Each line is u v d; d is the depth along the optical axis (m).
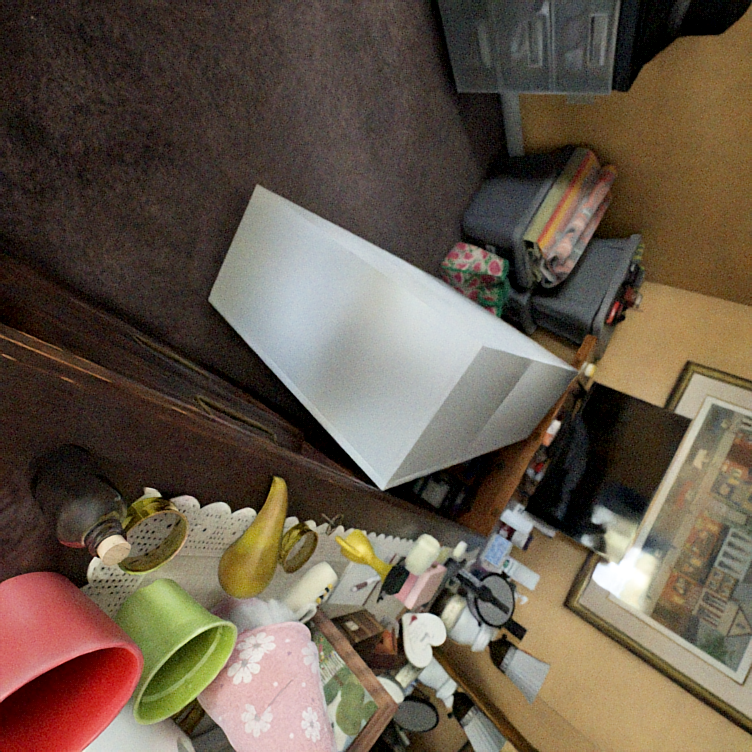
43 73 0.751
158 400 0.339
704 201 1.809
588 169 1.842
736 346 2.112
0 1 0.675
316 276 0.940
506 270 1.992
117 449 0.319
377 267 0.898
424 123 1.583
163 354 0.733
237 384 1.330
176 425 0.351
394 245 1.740
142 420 0.325
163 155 0.950
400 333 0.807
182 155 0.981
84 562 0.335
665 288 2.367
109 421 0.305
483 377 0.826
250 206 1.084
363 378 0.855
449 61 1.553
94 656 0.313
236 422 0.695
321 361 0.923
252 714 0.408
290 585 0.610
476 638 1.434
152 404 0.332
